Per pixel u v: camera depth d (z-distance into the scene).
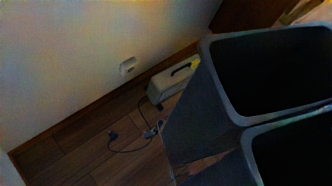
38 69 0.885
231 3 1.425
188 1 1.220
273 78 1.164
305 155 1.081
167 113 1.585
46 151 1.347
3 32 0.668
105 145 1.424
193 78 0.872
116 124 1.487
